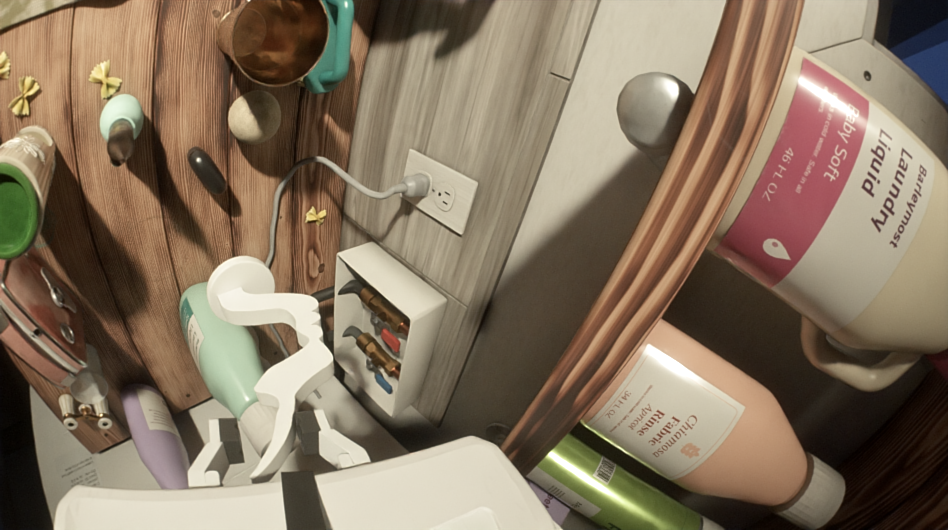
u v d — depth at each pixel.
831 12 0.126
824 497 0.118
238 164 0.372
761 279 0.139
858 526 0.111
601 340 0.112
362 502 0.104
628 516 0.219
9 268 0.104
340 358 0.618
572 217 0.351
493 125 0.362
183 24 0.220
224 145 0.343
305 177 0.474
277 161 0.420
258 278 0.220
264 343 0.557
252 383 0.335
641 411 0.185
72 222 0.202
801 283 0.118
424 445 0.680
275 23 0.279
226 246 0.412
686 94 0.086
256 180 0.407
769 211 0.118
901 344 0.084
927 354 0.077
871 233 0.084
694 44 0.228
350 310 0.583
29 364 0.119
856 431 0.188
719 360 0.182
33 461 0.361
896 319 0.081
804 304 0.123
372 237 0.545
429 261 0.481
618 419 0.195
